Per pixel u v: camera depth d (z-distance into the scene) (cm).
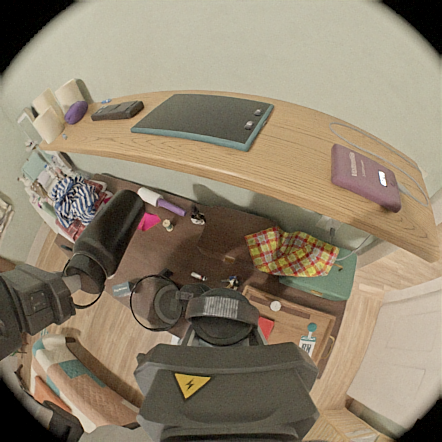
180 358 8.4
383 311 106.4
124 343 115.2
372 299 120.1
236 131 19.6
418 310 64.1
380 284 124.9
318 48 14.1
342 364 98.2
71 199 55.7
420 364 35.1
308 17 9.7
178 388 6.0
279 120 22.2
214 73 24.6
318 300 51.0
